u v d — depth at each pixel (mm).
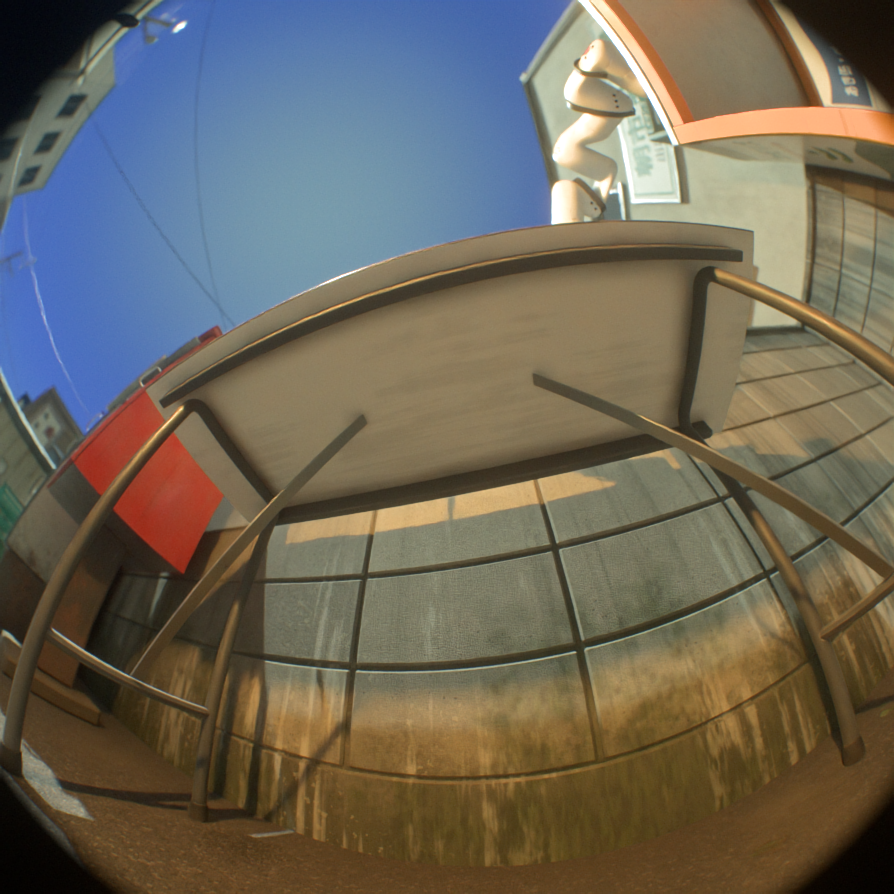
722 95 112
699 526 494
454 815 243
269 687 440
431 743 342
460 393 489
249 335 398
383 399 490
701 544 466
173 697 228
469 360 453
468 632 482
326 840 201
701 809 138
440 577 580
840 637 193
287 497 399
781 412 617
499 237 337
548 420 527
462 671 430
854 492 344
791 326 960
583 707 337
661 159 1622
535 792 253
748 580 376
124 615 615
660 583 445
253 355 382
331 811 249
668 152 1482
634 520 556
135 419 536
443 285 344
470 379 473
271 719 386
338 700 416
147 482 556
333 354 434
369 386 473
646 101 632
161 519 580
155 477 586
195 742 320
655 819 159
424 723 370
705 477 577
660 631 384
